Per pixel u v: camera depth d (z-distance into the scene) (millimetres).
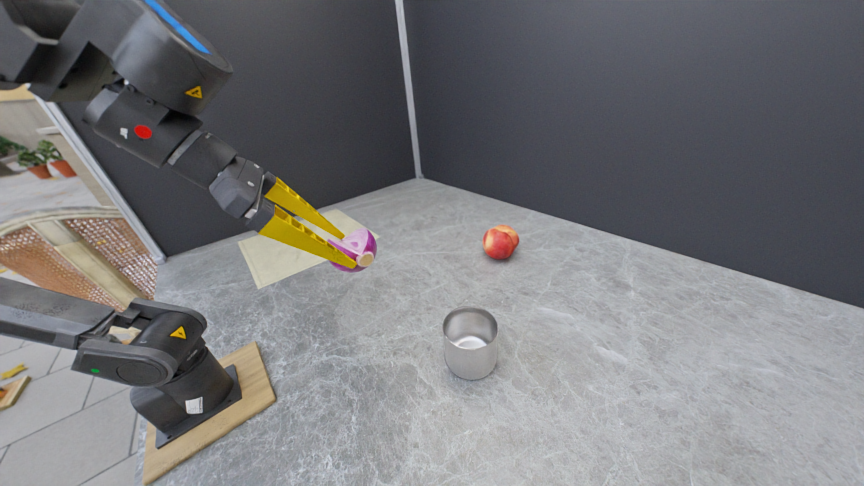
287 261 758
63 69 198
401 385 421
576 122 716
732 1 460
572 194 800
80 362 298
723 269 598
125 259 986
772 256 541
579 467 318
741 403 365
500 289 595
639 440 337
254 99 835
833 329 450
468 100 951
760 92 474
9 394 1255
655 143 610
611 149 679
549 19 672
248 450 359
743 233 559
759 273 564
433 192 1150
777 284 547
